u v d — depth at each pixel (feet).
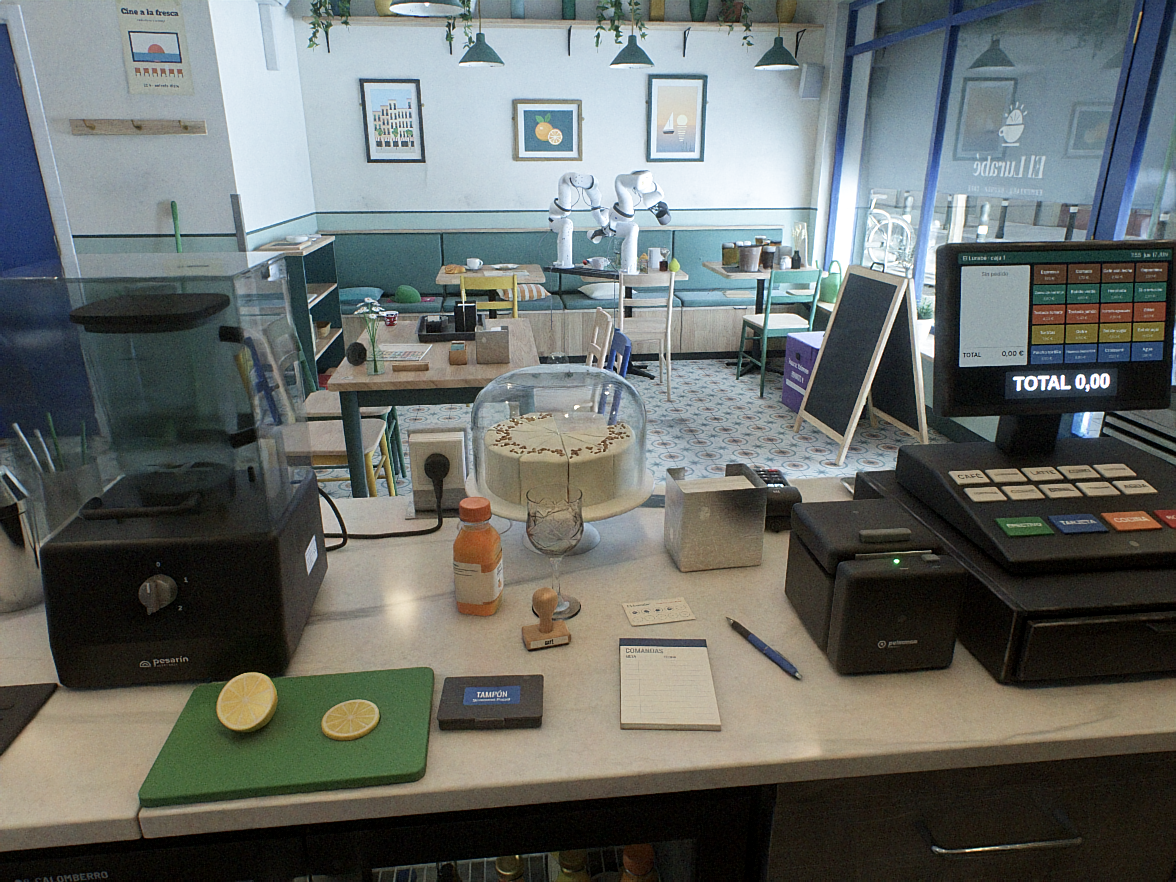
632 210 15.919
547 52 18.721
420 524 4.241
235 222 13.757
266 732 2.653
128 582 2.842
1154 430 4.797
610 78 19.062
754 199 20.411
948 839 2.893
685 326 19.802
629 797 2.754
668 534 3.901
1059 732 2.706
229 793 2.417
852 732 2.705
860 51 18.168
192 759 2.536
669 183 20.042
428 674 2.947
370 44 18.262
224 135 13.288
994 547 3.118
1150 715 2.789
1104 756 2.783
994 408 3.491
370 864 2.671
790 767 2.593
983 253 3.408
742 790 2.784
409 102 18.735
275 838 2.593
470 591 3.348
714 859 2.836
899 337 13.225
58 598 2.824
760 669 3.037
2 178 13.149
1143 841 3.007
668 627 3.308
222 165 13.439
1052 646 2.842
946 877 2.959
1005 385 3.481
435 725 2.741
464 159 19.318
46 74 12.717
